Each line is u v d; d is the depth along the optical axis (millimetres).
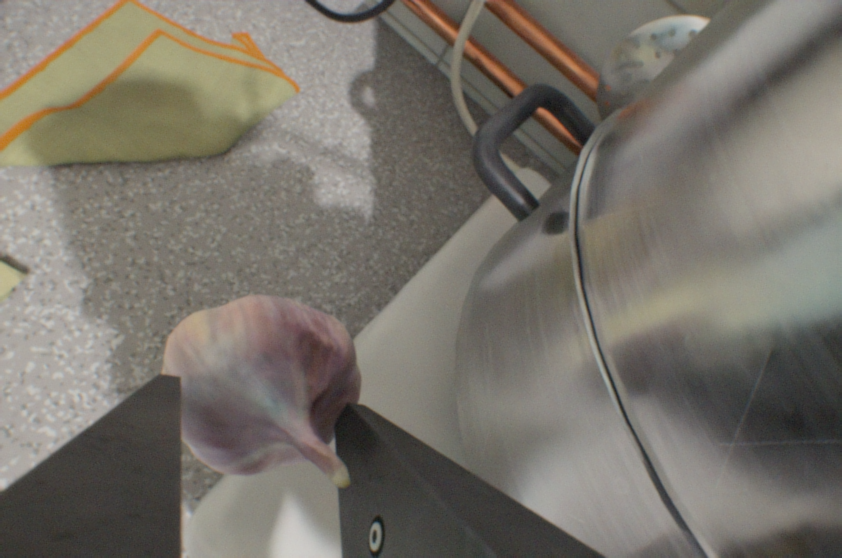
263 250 350
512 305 211
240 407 147
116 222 320
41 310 280
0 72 337
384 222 403
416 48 527
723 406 131
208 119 368
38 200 307
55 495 71
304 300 344
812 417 116
